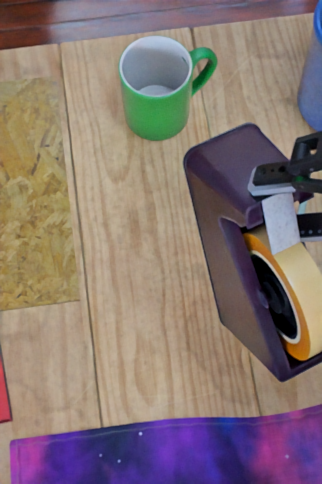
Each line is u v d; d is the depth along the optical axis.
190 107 1.045
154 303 0.951
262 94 1.051
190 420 0.901
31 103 1.046
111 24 2.005
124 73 0.982
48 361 0.927
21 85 1.055
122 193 1.002
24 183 1.005
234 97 1.050
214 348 0.931
